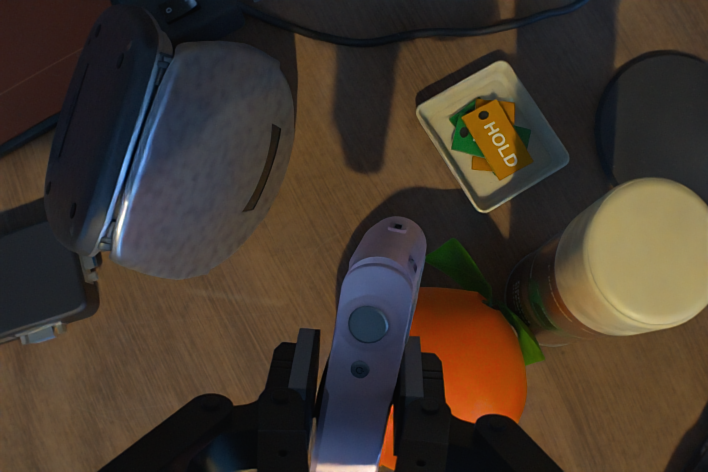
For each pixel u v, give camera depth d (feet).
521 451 0.685
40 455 1.560
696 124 1.580
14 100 1.652
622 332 1.025
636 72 1.609
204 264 1.482
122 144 1.218
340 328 0.776
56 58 1.662
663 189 0.945
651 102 1.595
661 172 1.570
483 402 1.227
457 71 1.650
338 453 0.805
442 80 1.648
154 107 1.220
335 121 1.644
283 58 1.671
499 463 0.681
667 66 1.608
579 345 1.549
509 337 1.302
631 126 1.589
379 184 1.619
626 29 1.650
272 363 0.823
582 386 1.536
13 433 1.570
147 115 1.235
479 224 1.597
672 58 1.612
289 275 1.598
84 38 1.667
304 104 1.653
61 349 1.594
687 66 1.607
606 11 1.659
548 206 1.597
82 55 1.532
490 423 0.713
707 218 0.937
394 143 1.631
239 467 0.735
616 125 1.592
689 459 1.482
